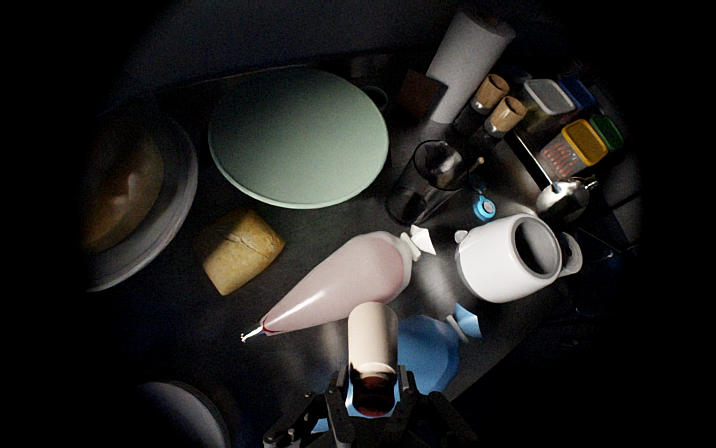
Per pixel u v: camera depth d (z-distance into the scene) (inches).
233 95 15.18
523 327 17.15
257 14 15.70
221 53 16.90
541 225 14.33
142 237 10.72
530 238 15.44
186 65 16.29
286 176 13.63
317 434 12.19
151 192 10.96
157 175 11.35
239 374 12.62
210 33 15.26
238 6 14.62
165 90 16.23
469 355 15.58
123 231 10.09
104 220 9.35
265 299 14.51
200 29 14.67
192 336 12.83
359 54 22.08
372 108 17.17
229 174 12.87
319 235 16.81
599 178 16.54
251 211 15.47
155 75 15.61
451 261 18.11
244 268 13.82
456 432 5.45
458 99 21.34
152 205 11.24
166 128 13.26
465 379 14.90
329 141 15.22
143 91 15.81
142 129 11.49
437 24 23.34
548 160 25.67
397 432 5.33
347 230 17.39
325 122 15.77
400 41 23.50
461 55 18.04
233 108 14.76
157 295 13.20
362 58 22.31
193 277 14.08
